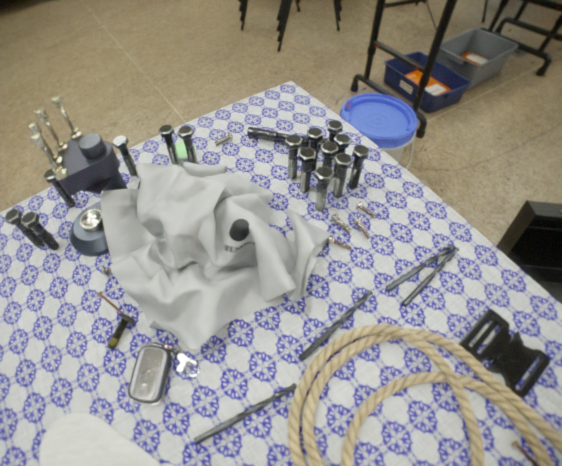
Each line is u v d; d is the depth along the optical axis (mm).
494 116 1696
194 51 2220
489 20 2308
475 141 1594
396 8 2474
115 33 2508
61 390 332
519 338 325
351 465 276
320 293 377
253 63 2075
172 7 2712
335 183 427
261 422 309
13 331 370
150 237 427
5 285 405
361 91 1851
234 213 352
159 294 344
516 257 965
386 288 372
